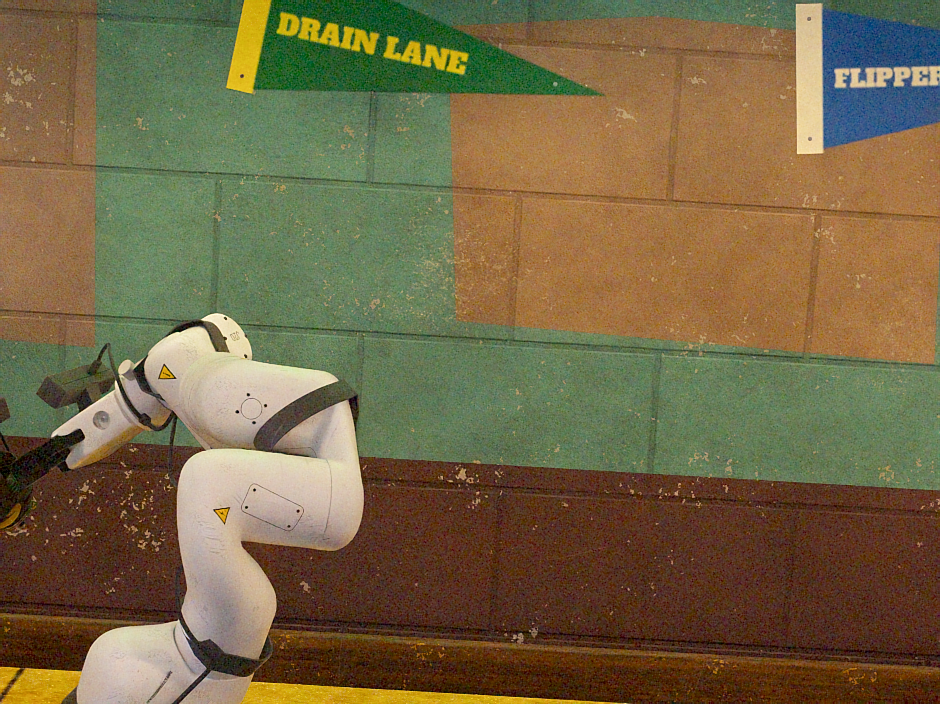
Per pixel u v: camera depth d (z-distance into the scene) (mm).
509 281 2936
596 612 2996
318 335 2944
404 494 2973
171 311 2939
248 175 2916
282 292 2937
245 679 2045
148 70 2898
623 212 2924
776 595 2994
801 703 2936
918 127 2912
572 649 2930
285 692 2802
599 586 2991
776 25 2894
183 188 2918
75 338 2943
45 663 2925
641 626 2999
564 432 2963
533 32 2893
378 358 2949
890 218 2927
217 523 1946
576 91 2902
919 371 2955
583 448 2966
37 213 2921
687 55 2898
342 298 2938
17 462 2444
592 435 2964
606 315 2942
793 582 2992
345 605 2993
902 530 2983
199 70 2898
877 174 2919
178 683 2013
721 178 2919
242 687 2051
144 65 2897
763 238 2930
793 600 2995
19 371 2949
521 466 2969
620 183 2919
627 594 2993
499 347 2948
